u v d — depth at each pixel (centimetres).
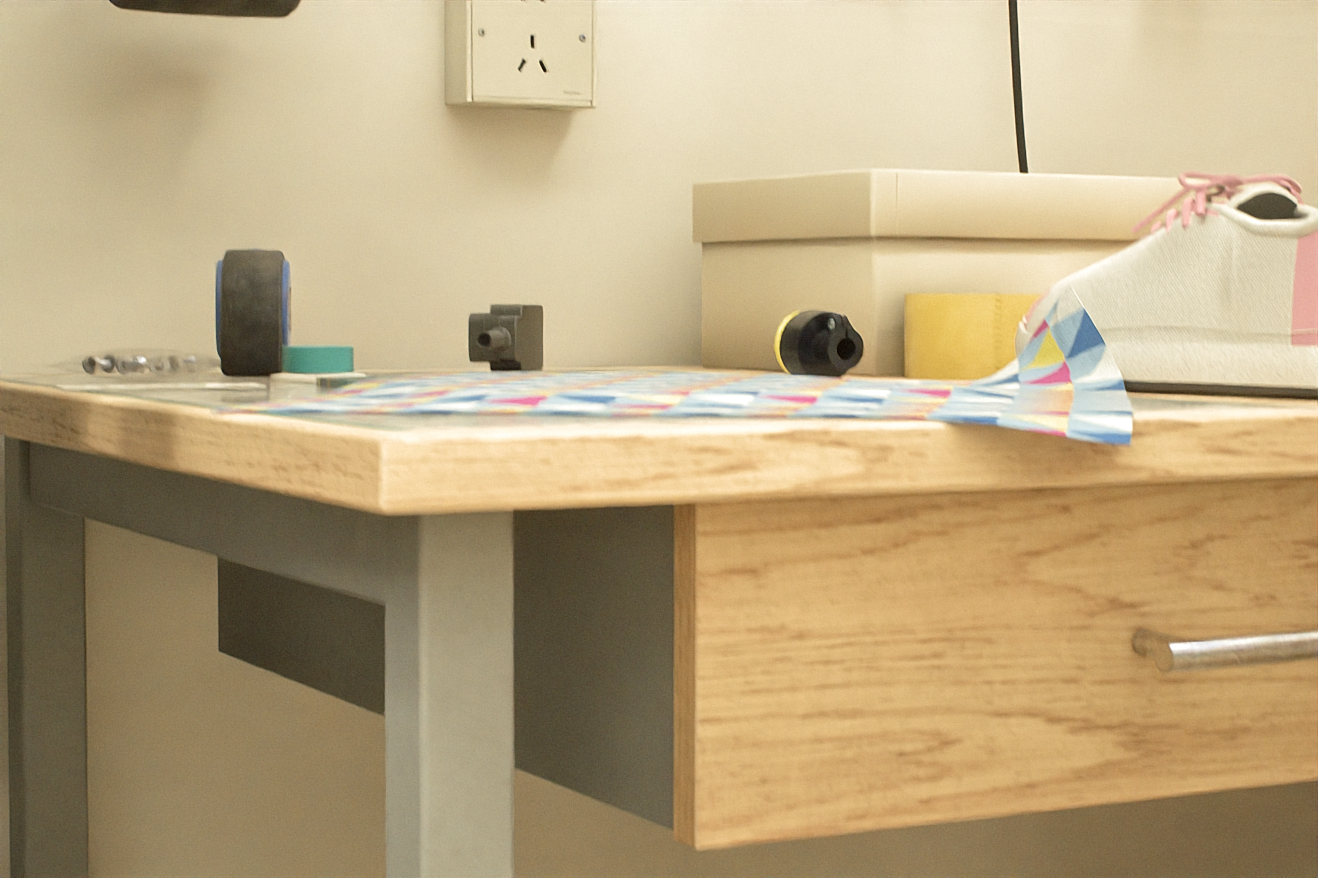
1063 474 92.1
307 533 96.0
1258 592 101.9
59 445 114.3
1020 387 116.8
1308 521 102.9
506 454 81.7
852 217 139.3
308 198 148.5
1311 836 187.3
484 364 154.3
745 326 150.4
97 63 142.3
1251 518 101.5
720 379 115.9
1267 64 181.6
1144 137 176.8
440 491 80.7
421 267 152.1
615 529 95.7
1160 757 100.0
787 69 163.2
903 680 94.1
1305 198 183.9
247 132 146.6
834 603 92.5
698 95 160.2
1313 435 97.6
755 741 91.3
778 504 91.2
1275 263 108.6
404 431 82.2
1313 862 187.6
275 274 134.7
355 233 150.0
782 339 127.6
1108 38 174.9
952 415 90.8
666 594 92.2
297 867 150.4
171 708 146.3
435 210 152.3
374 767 152.3
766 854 165.5
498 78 150.1
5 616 141.5
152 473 113.5
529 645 102.8
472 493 81.2
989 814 96.3
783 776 91.9
